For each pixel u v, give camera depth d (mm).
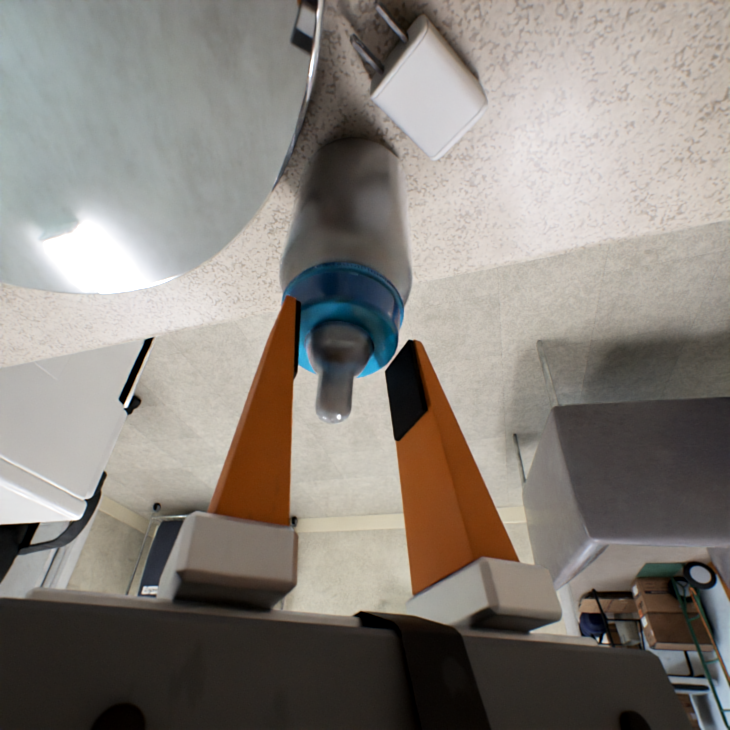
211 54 151
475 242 236
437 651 73
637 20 159
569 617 2321
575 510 1197
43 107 168
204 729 54
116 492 3020
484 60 171
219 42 148
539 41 165
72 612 56
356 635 70
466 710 67
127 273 231
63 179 191
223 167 182
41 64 157
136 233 211
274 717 58
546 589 97
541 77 174
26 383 438
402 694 67
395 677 68
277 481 90
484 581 92
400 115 169
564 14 159
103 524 3050
